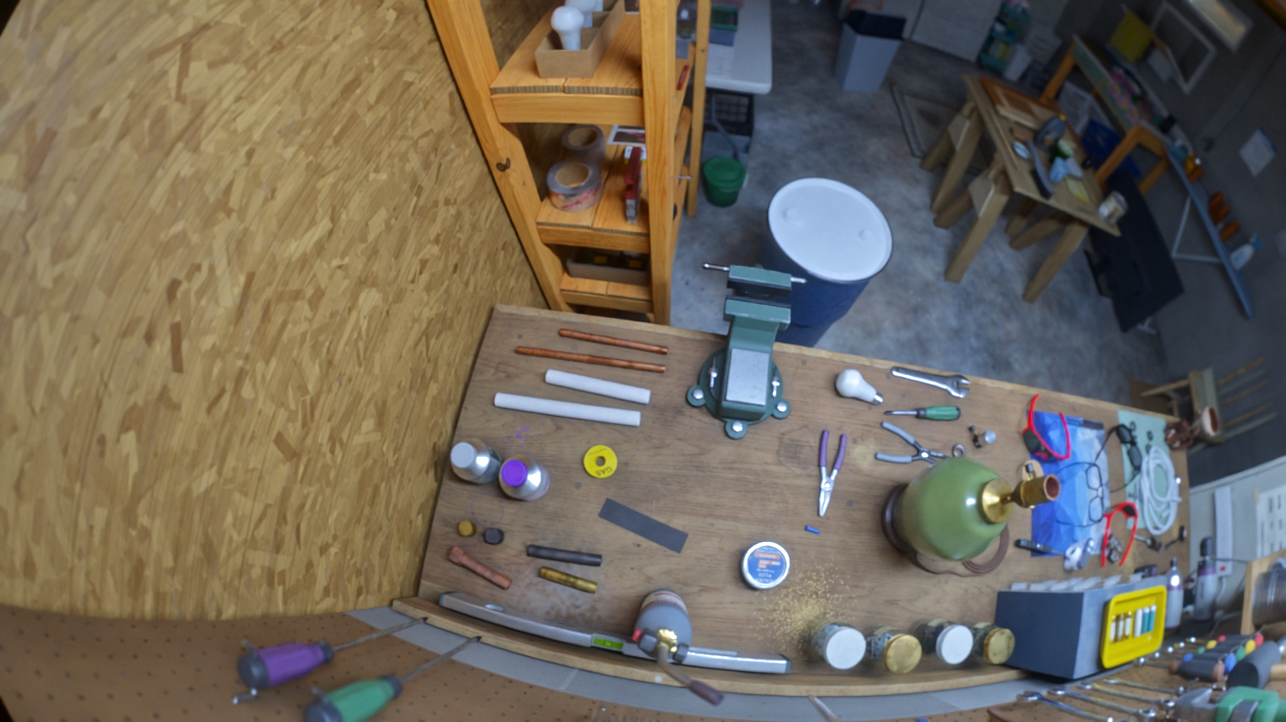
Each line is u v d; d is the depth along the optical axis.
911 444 0.817
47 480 0.112
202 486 0.296
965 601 0.689
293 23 0.286
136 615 0.182
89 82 0.096
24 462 0.090
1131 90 1.662
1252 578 0.229
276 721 0.176
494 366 0.893
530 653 0.611
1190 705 0.125
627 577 0.740
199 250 0.272
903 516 0.651
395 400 0.663
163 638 0.171
